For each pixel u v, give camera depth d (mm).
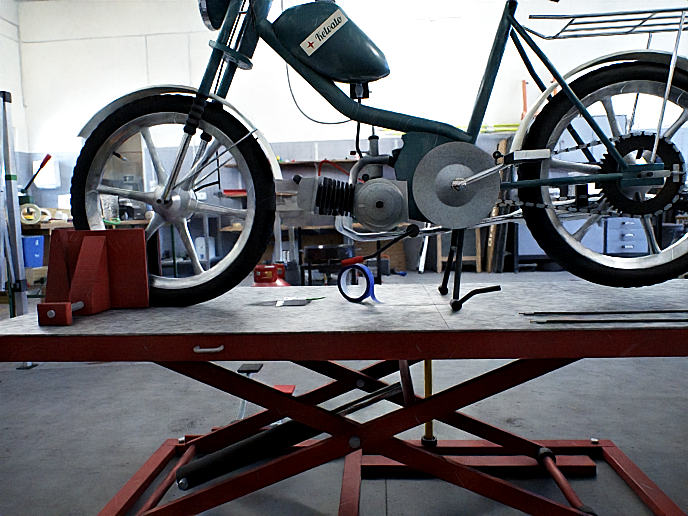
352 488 1343
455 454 1566
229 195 6080
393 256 6403
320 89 1214
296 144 6522
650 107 6184
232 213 1269
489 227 6215
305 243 6559
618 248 5799
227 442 1594
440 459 1108
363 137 6463
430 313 1113
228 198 6651
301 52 1174
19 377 2485
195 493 1132
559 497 1327
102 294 1235
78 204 1273
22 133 6682
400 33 6310
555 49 6199
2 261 2479
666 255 1199
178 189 1266
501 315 1070
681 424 1739
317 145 6496
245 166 1246
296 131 6515
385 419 1077
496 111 6318
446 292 1348
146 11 6503
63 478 1496
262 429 1582
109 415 1975
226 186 6638
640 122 6209
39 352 1021
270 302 1311
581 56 6185
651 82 1160
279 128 6526
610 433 1691
